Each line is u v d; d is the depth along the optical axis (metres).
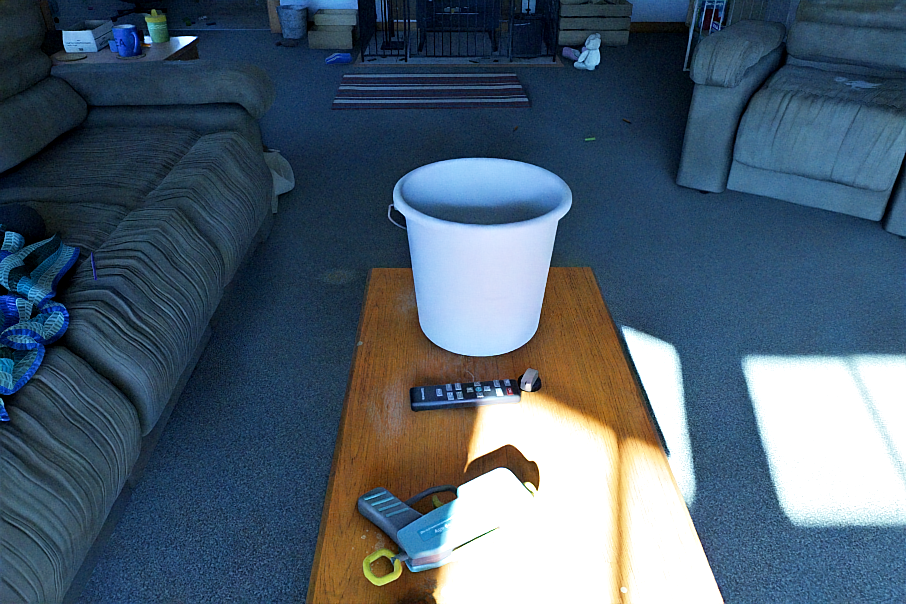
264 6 6.890
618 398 1.084
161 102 2.064
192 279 1.501
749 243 2.435
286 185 2.669
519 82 4.312
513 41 4.852
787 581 1.262
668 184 2.903
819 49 2.659
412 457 0.972
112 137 1.968
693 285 2.181
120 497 1.296
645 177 2.971
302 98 4.017
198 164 1.819
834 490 1.450
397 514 0.843
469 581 0.801
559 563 0.822
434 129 3.529
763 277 2.227
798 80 2.555
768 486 1.459
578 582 0.800
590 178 2.959
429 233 1.049
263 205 2.042
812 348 1.890
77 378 1.102
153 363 1.274
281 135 3.438
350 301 2.091
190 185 1.694
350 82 4.296
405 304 1.322
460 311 1.111
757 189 2.631
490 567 0.817
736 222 2.584
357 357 1.175
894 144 2.255
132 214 1.549
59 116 1.820
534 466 0.958
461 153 3.222
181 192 1.655
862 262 2.317
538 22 4.733
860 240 2.458
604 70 4.632
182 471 1.490
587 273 1.428
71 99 1.903
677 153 3.233
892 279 2.219
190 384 1.746
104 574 1.269
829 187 2.481
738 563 1.295
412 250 1.125
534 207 1.218
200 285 1.524
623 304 2.082
